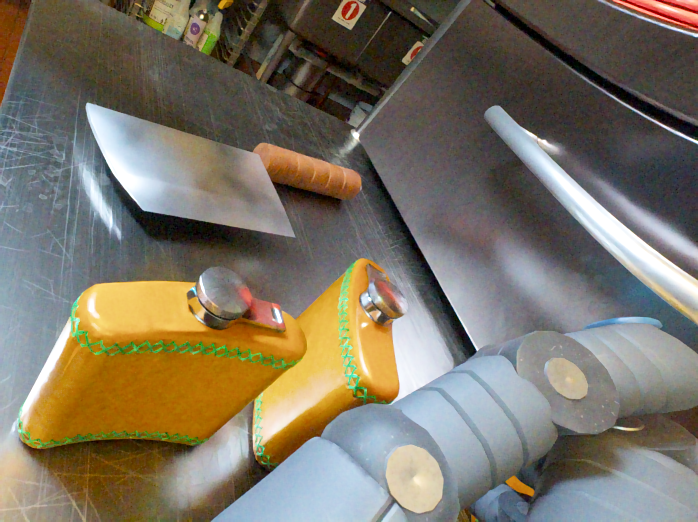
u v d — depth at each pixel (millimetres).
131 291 164
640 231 356
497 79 486
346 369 212
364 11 2208
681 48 371
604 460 119
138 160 349
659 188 355
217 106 525
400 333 418
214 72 582
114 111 375
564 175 362
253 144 510
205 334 169
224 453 252
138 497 216
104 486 211
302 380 241
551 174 366
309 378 236
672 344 125
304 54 2620
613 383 115
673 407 123
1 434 204
